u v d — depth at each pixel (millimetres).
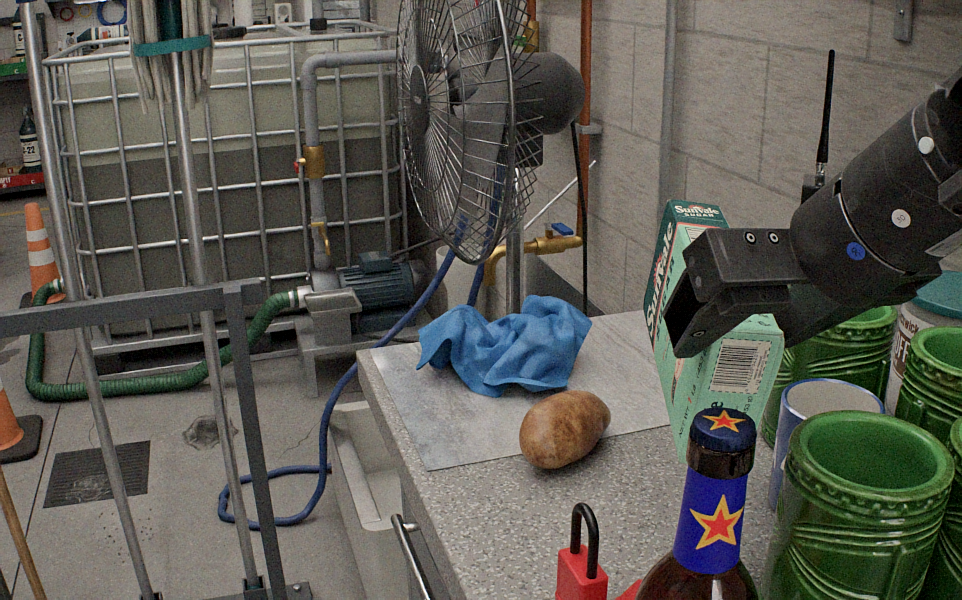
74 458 2371
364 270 2742
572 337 844
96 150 2572
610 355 908
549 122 1130
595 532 496
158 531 2062
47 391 2671
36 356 2888
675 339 441
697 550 339
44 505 2143
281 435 2516
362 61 2516
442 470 707
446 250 2535
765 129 1160
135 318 1347
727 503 328
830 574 458
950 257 862
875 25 915
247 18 5418
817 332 453
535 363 826
